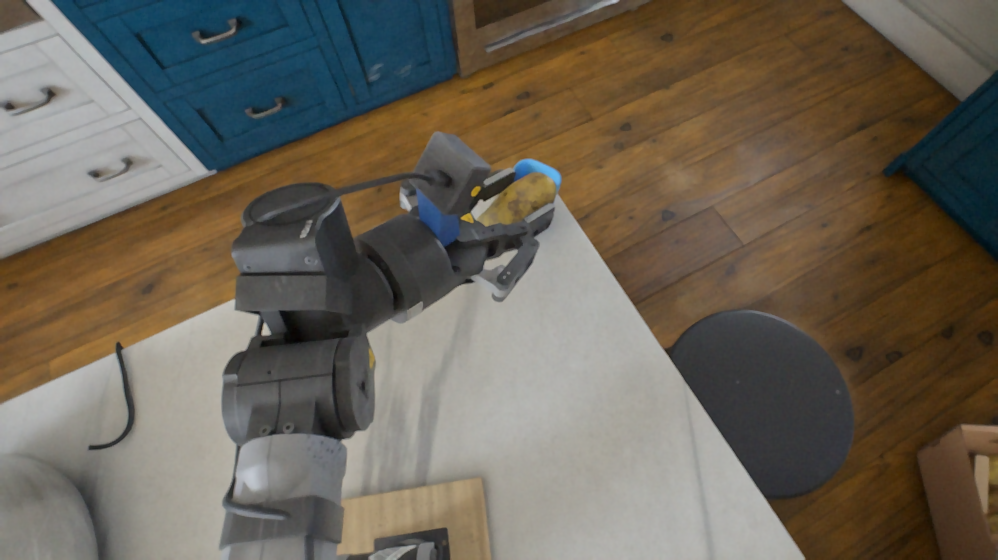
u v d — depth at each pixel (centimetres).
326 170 190.0
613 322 67.6
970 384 154.4
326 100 178.7
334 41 161.9
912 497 141.5
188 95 153.2
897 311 164.5
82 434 62.2
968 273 169.8
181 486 59.6
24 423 62.9
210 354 66.3
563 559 56.1
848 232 176.8
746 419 88.5
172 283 171.2
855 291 167.5
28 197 155.8
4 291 170.6
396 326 67.7
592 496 58.8
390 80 185.2
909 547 136.4
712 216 180.0
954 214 177.2
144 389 64.5
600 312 68.2
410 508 57.1
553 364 65.3
